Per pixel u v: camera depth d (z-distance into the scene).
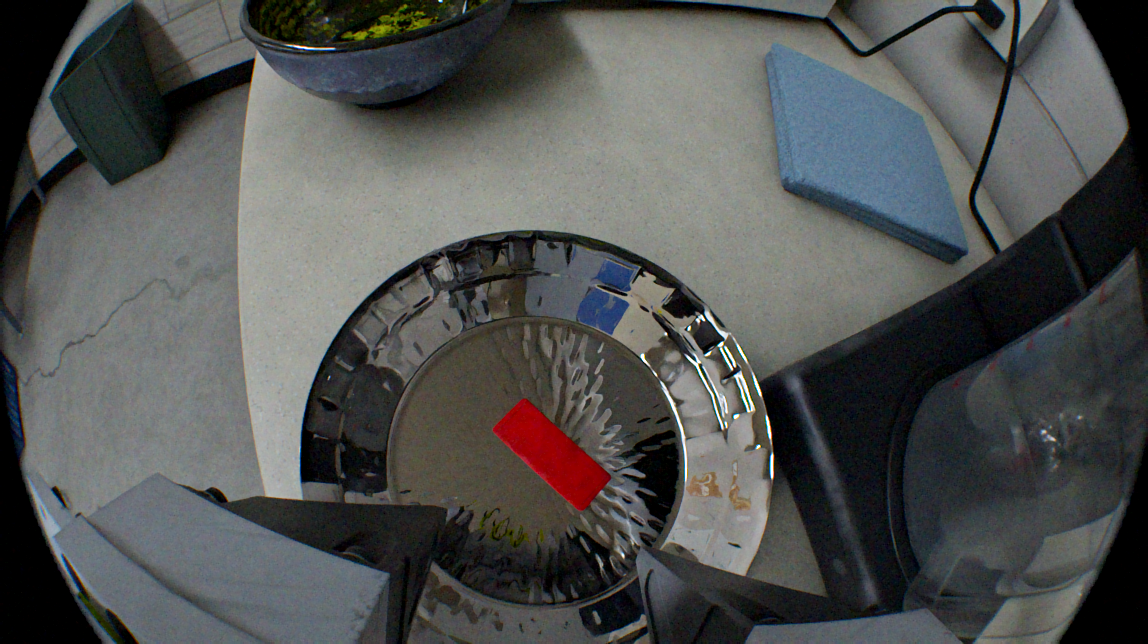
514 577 0.167
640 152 0.266
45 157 0.854
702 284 0.237
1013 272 0.198
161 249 1.052
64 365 0.823
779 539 0.191
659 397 0.208
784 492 0.200
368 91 0.192
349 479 0.158
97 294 0.943
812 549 0.187
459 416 0.189
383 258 0.212
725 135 0.287
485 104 0.261
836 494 0.168
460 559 0.166
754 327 0.232
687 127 0.283
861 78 0.370
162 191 1.122
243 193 0.211
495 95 0.266
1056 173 0.266
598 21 0.317
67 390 0.801
